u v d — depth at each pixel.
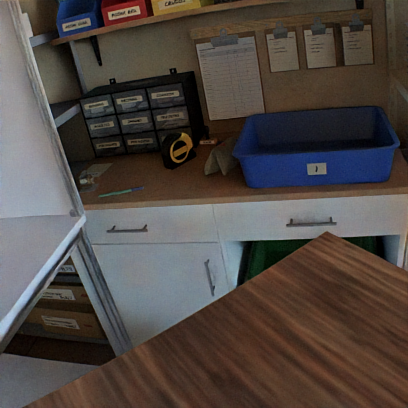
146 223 1.249
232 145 1.276
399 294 0.681
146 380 0.628
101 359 1.837
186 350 0.672
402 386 0.522
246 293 0.771
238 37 1.384
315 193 1.059
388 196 1.031
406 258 1.234
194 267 1.298
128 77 1.573
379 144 1.187
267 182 1.109
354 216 1.084
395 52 1.285
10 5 0.892
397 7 1.226
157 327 1.492
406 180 1.019
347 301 0.697
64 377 1.479
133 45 1.502
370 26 1.260
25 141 1.105
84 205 1.249
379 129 1.190
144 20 1.192
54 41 1.283
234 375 0.608
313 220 1.118
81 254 1.220
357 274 0.752
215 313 0.739
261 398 0.561
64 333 1.857
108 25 1.233
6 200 1.233
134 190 1.260
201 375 0.620
